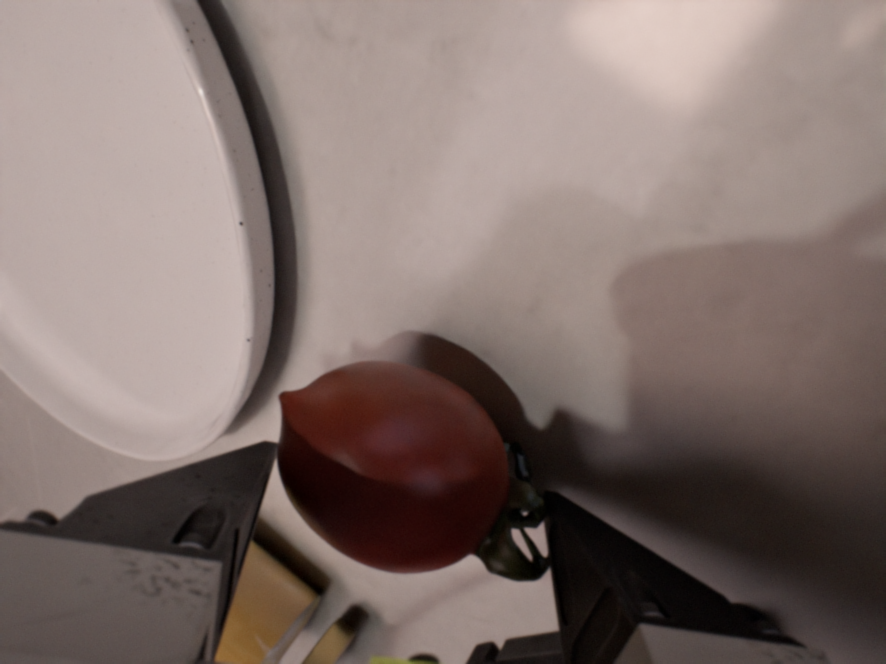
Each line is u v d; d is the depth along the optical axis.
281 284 0.218
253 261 0.187
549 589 0.215
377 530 0.146
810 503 0.152
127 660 0.089
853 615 0.159
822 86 0.116
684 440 0.163
